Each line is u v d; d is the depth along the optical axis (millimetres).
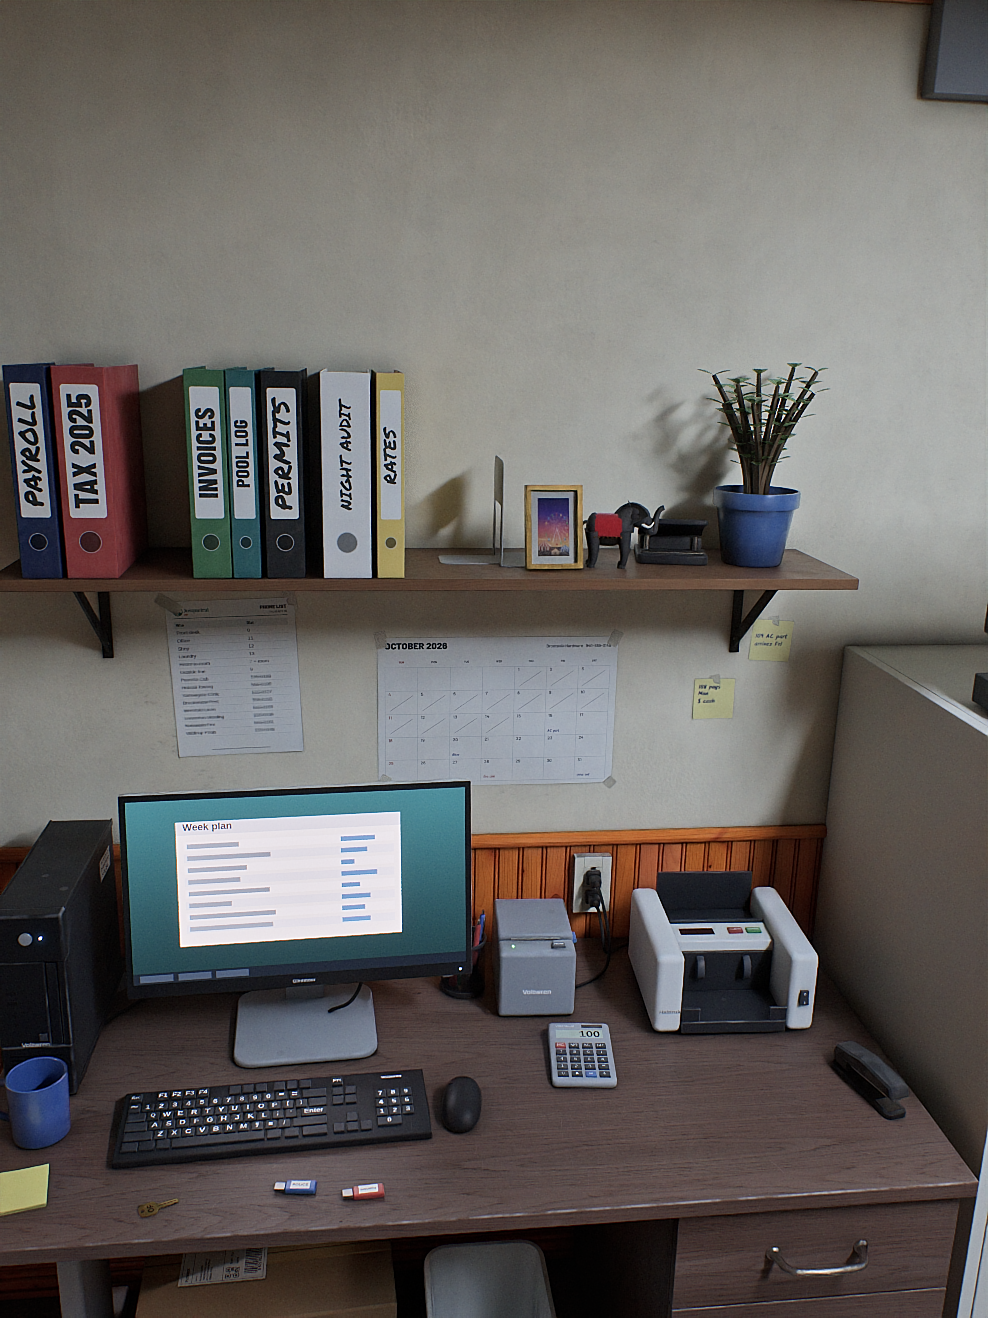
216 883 1731
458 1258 1982
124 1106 1628
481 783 2055
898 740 1857
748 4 1754
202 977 1747
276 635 1935
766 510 1765
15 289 1740
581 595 1981
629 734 2064
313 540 1899
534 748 2047
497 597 1964
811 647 2060
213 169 1727
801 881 2191
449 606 1958
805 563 1861
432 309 1821
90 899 1766
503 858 2102
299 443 1596
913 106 1825
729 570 1785
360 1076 1705
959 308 1923
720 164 1814
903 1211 1570
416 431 1871
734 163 1816
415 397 1856
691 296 1865
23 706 1917
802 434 1950
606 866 2110
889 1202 1562
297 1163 1550
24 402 1537
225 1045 1806
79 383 1539
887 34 1791
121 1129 1585
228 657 1935
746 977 1922
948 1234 1591
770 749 2106
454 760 2036
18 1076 1593
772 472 1817
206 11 1669
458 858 1795
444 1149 1584
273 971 1766
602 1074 1732
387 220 1777
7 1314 2180
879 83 1809
